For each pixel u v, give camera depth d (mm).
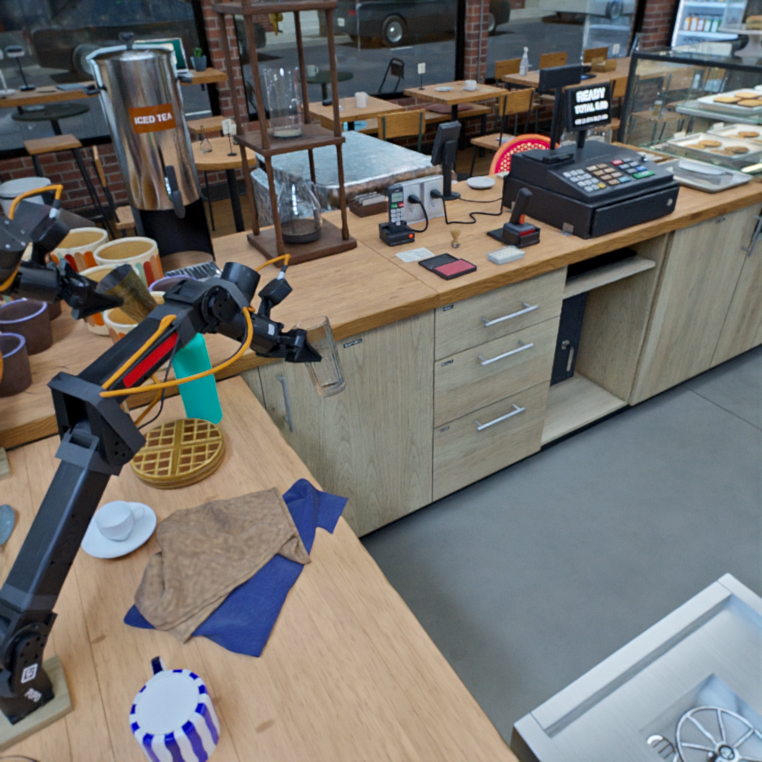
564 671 1706
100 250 1633
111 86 1478
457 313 1729
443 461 2032
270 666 835
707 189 2192
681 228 2091
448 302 1662
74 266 1660
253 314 1010
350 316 1539
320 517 1051
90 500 786
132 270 985
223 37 1618
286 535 985
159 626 871
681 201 2142
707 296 2402
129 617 891
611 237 1898
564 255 1815
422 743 746
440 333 1733
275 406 1553
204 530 983
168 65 1513
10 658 721
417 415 1852
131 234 4617
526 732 739
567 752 736
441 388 1849
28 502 1109
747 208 2244
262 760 737
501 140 4581
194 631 869
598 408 2485
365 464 1838
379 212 2144
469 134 6271
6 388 1281
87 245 1648
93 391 736
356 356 1612
